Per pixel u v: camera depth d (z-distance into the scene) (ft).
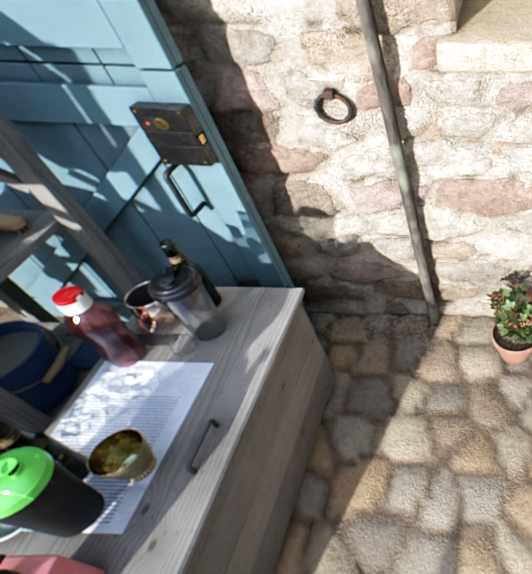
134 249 4.570
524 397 4.908
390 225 4.713
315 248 5.073
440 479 4.306
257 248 4.291
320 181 4.410
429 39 3.347
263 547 3.501
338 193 4.518
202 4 3.244
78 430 3.056
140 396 3.232
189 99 3.227
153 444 2.984
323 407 4.648
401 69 3.607
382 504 4.163
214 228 4.236
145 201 4.067
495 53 3.264
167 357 3.465
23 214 3.733
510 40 3.260
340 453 4.492
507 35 3.335
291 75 3.579
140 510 2.701
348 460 4.443
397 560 3.842
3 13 2.896
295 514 4.109
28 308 4.605
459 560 3.837
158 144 3.403
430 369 5.141
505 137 3.966
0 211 3.764
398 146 3.806
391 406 4.848
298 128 3.902
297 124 3.878
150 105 3.210
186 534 2.609
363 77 3.572
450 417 4.751
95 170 3.858
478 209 4.554
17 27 2.954
